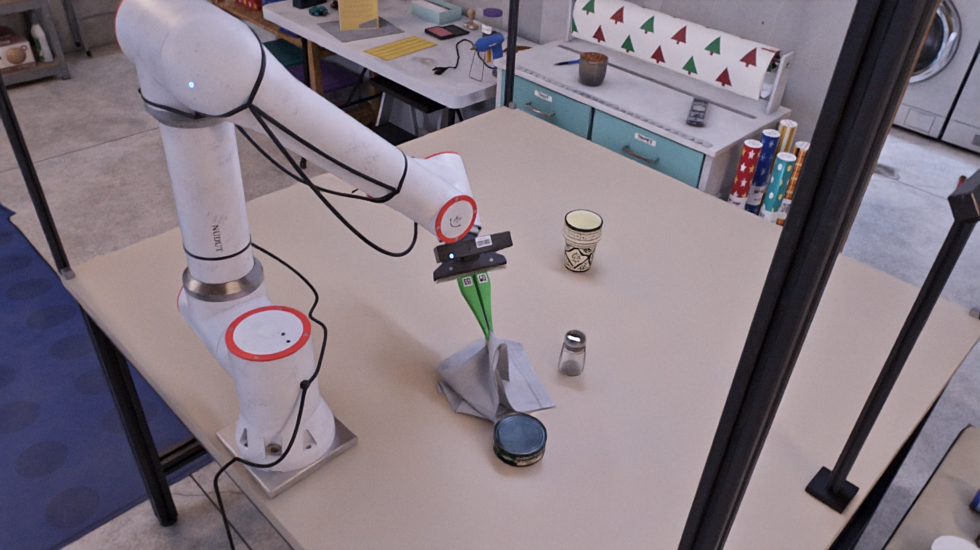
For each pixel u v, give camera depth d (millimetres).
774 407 365
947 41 3847
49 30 4064
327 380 1292
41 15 4378
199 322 1106
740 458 377
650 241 1695
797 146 1971
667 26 2248
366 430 1206
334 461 1153
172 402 1240
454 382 1242
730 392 364
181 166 964
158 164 3510
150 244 1590
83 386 2334
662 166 2078
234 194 1016
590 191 1864
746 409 367
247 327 1048
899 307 1541
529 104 2337
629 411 1268
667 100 2185
